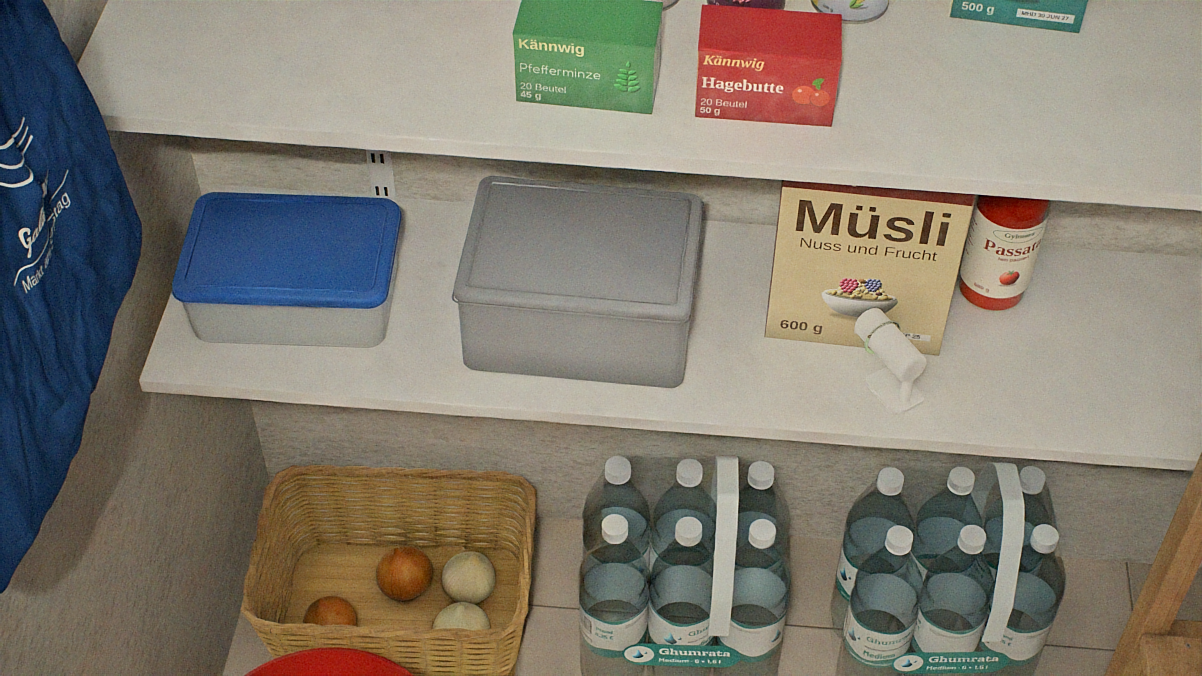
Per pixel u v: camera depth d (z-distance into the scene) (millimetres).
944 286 1738
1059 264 1917
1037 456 1748
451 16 1590
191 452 2021
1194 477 1593
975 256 1815
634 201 1783
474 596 2277
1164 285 1902
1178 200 1472
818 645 2299
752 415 1753
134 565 1844
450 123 1490
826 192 1660
